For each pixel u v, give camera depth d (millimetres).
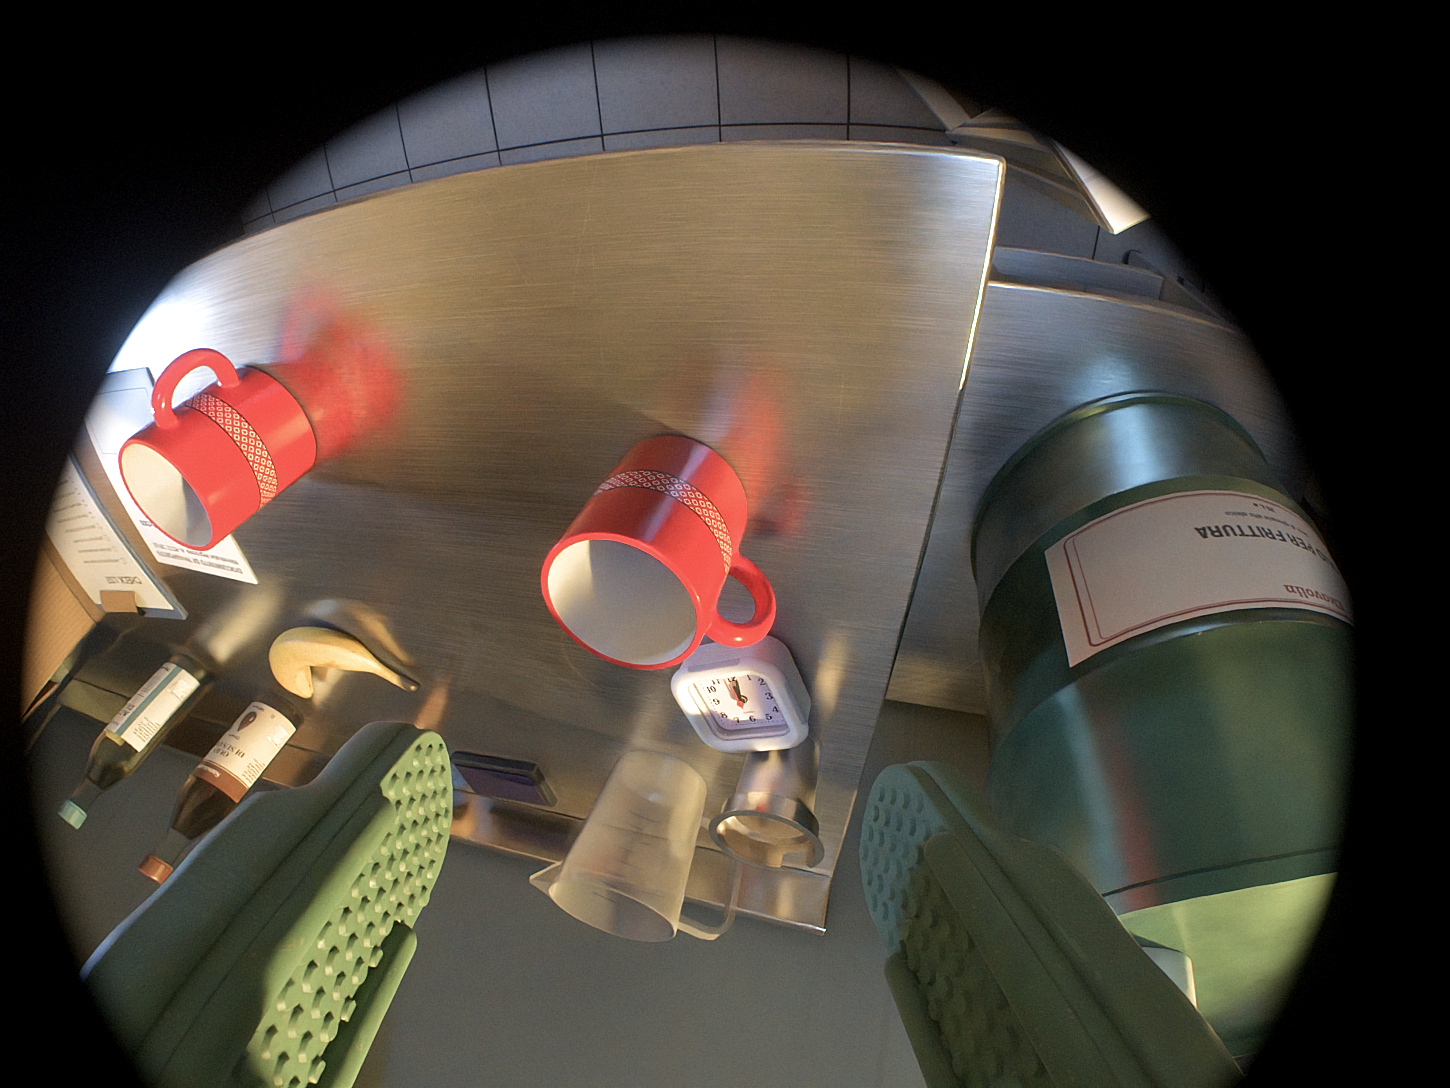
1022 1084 53
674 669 431
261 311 293
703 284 237
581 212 226
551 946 611
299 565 464
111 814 754
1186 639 269
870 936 596
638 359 270
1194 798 226
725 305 241
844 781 477
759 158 196
